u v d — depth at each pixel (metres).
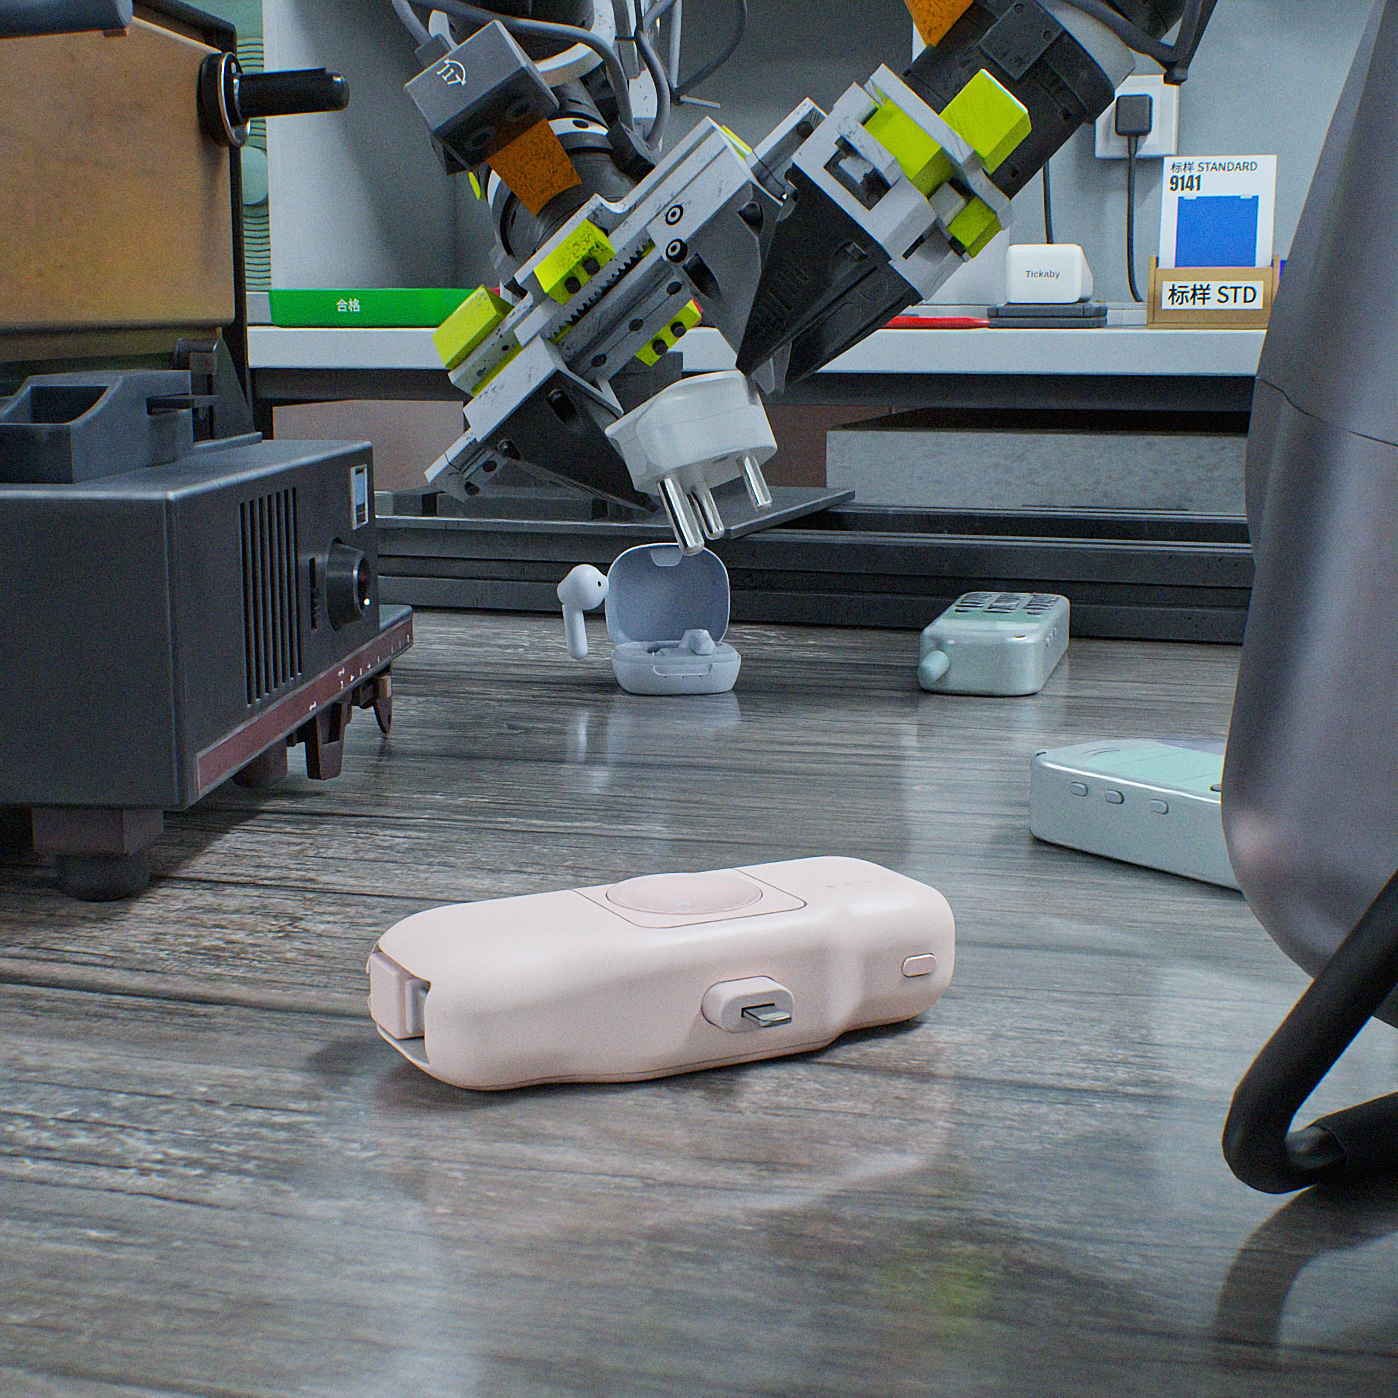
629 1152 0.381
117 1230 0.349
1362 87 0.338
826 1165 0.375
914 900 0.441
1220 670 0.886
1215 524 1.091
